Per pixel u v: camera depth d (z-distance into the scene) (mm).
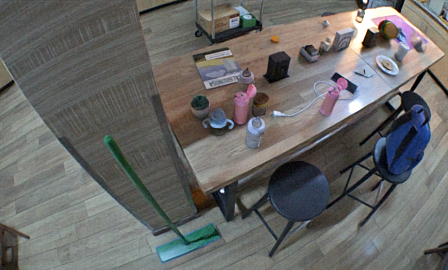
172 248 1658
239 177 995
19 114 2383
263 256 1641
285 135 1072
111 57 563
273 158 1020
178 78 1263
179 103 1171
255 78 1259
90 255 1595
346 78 1275
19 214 1706
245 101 988
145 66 640
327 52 1396
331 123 1107
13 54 391
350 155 2080
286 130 1087
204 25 2688
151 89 713
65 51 477
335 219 1769
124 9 485
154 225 1558
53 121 596
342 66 1330
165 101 1179
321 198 1187
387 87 1251
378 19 1713
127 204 1165
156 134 878
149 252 1648
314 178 1250
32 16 364
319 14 3404
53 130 617
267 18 3257
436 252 1333
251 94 952
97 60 547
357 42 1480
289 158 1771
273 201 1187
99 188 1918
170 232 1741
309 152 2106
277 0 3594
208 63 1315
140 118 779
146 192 804
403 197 1819
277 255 1640
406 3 2564
